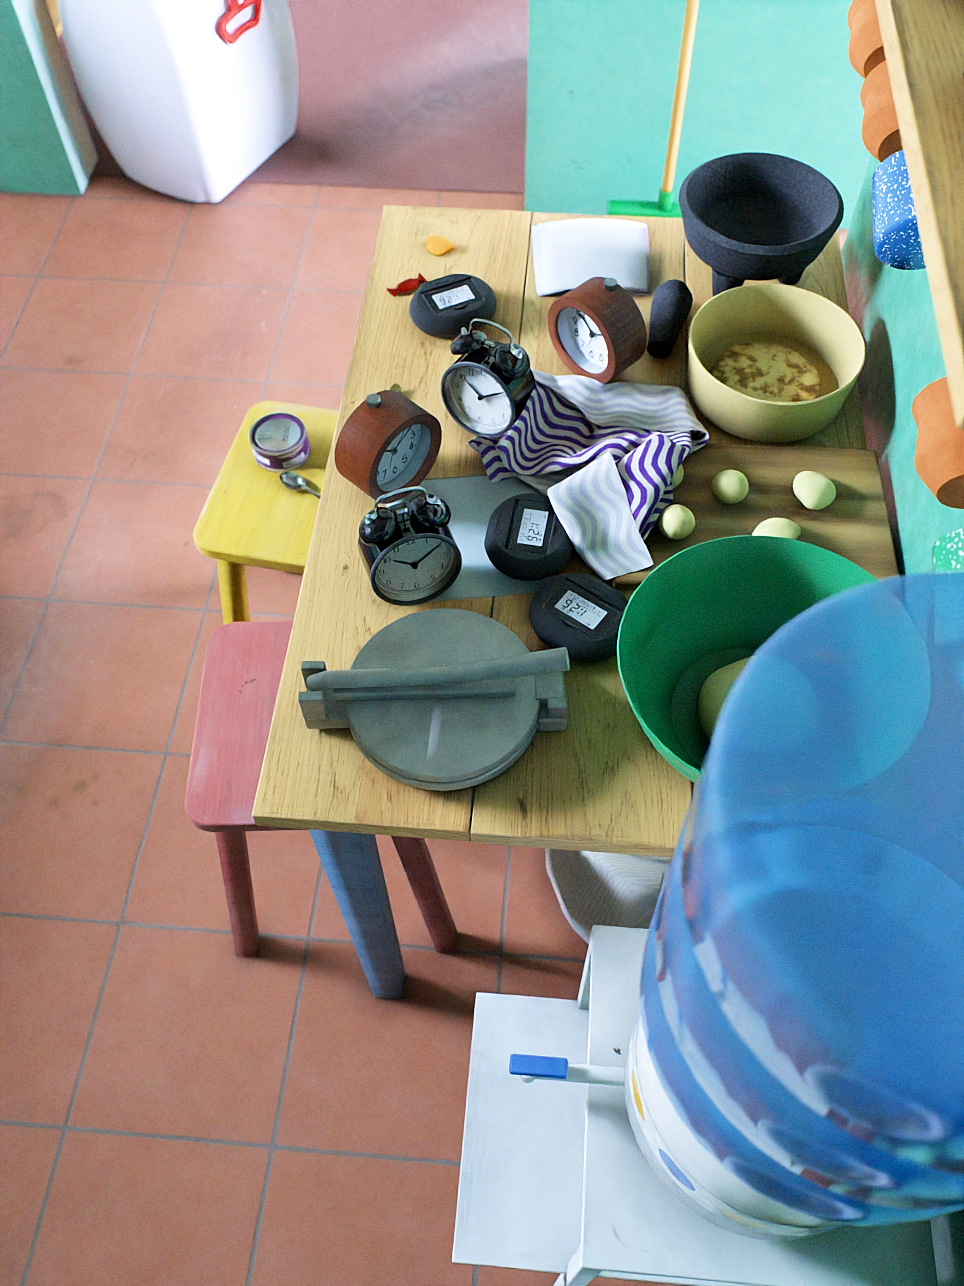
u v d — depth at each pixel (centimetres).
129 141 266.1
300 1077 162.1
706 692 105.9
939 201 63.5
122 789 187.4
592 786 105.4
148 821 184.2
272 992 168.8
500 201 272.2
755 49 231.4
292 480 164.4
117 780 188.3
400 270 146.0
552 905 175.7
